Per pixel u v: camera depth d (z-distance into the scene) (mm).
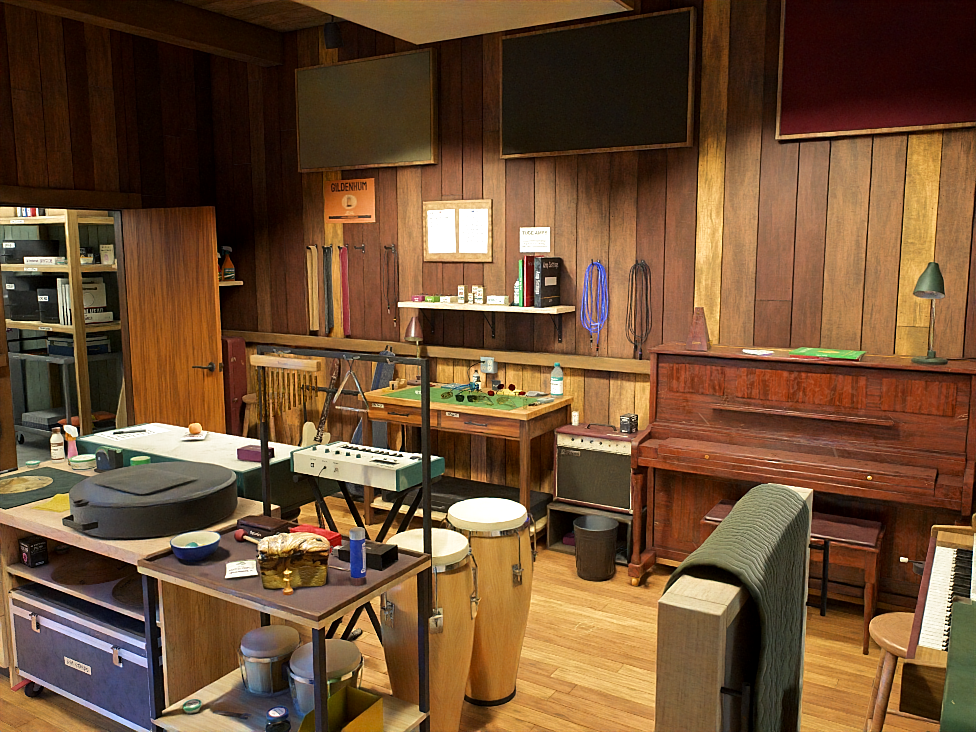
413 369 5659
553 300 4932
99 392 7589
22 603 3125
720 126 4393
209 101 6364
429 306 5217
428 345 5513
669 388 4280
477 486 5175
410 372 5676
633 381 4825
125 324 5975
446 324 5470
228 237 6456
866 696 3212
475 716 3081
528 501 4588
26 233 7901
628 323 4724
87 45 5491
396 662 2740
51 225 7595
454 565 2700
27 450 7168
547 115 4851
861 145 4049
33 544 3180
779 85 4161
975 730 1247
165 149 6056
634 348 4755
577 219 4887
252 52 5693
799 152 4220
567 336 5014
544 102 4851
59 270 6721
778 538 1552
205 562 2500
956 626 1588
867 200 4064
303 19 5575
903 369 3910
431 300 5306
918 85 3846
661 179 4593
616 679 3342
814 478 3708
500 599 3029
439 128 5316
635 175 4669
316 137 5797
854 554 3504
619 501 4572
